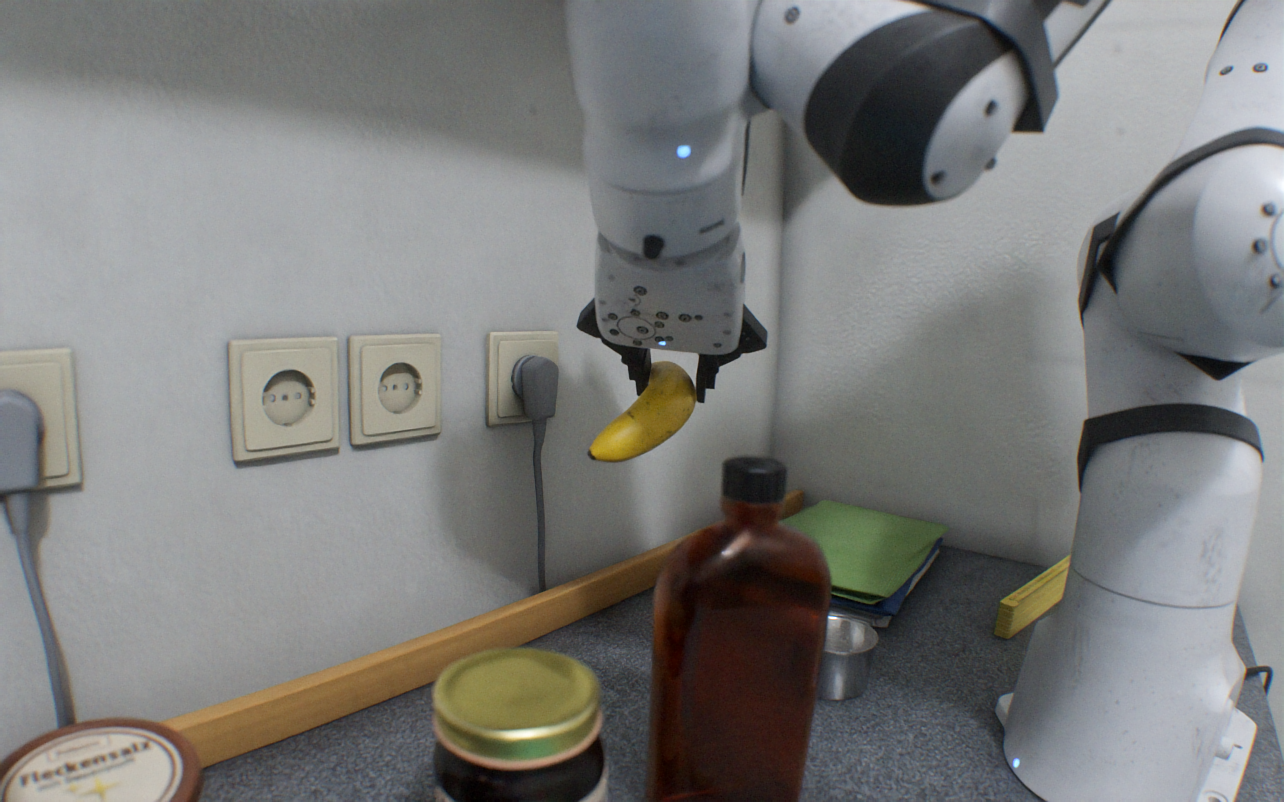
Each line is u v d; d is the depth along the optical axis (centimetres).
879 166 26.9
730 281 41.4
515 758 24.6
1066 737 34.6
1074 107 67.9
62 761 22.0
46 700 32.0
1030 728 37.8
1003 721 43.1
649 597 66.9
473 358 56.5
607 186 34.4
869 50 24.9
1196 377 34.2
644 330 46.4
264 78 39.6
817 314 92.7
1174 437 31.6
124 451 35.8
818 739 43.1
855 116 25.8
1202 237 24.2
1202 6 56.3
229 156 38.8
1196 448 30.5
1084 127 67.5
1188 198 25.2
